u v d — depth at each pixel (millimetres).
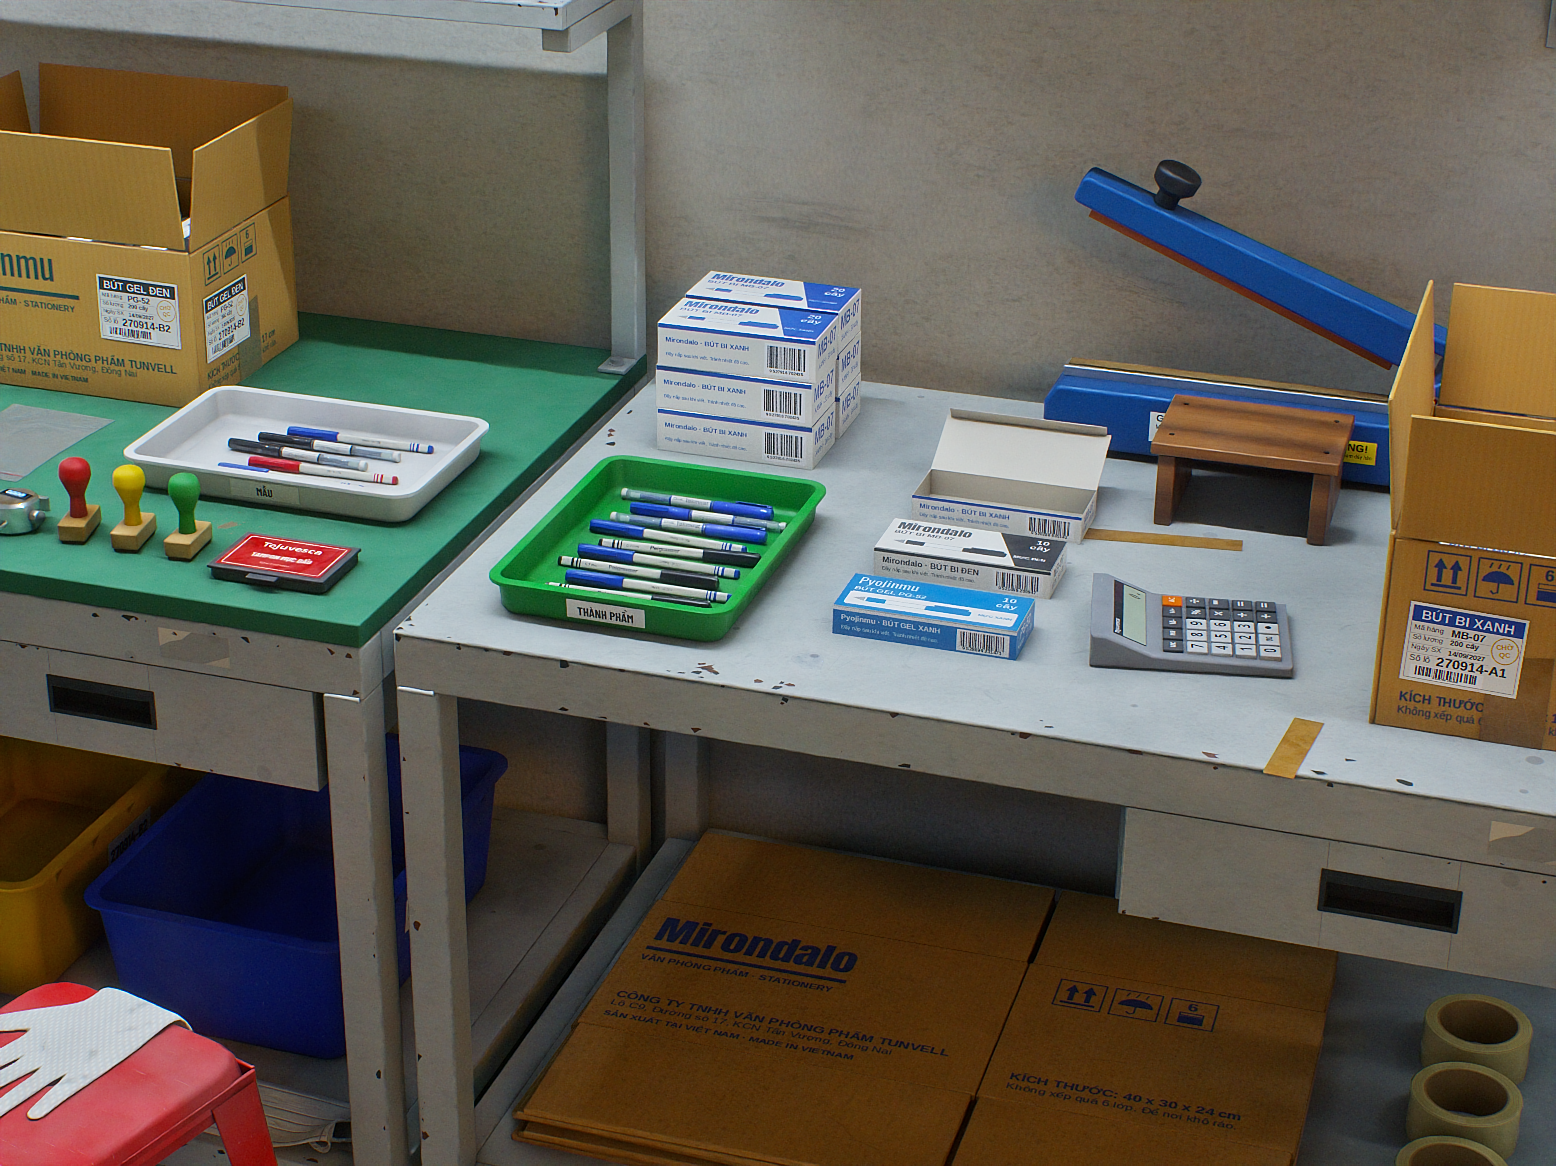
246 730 2445
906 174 2821
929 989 2788
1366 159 2670
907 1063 2672
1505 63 2593
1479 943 2155
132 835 2997
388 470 2652
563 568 2454
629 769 3132
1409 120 2642
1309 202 2704
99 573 2444
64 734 2512
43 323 2814
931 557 2435
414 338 2996
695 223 2915
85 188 2726
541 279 2998
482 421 2685
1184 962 2839
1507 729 2177
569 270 2983
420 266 3038
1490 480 2093
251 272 2861
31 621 2464
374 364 2922
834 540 2525
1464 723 2187
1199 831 2192
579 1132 2607
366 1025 2531
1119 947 2863
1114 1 2684
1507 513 2103
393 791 3101
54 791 3246
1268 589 2440
